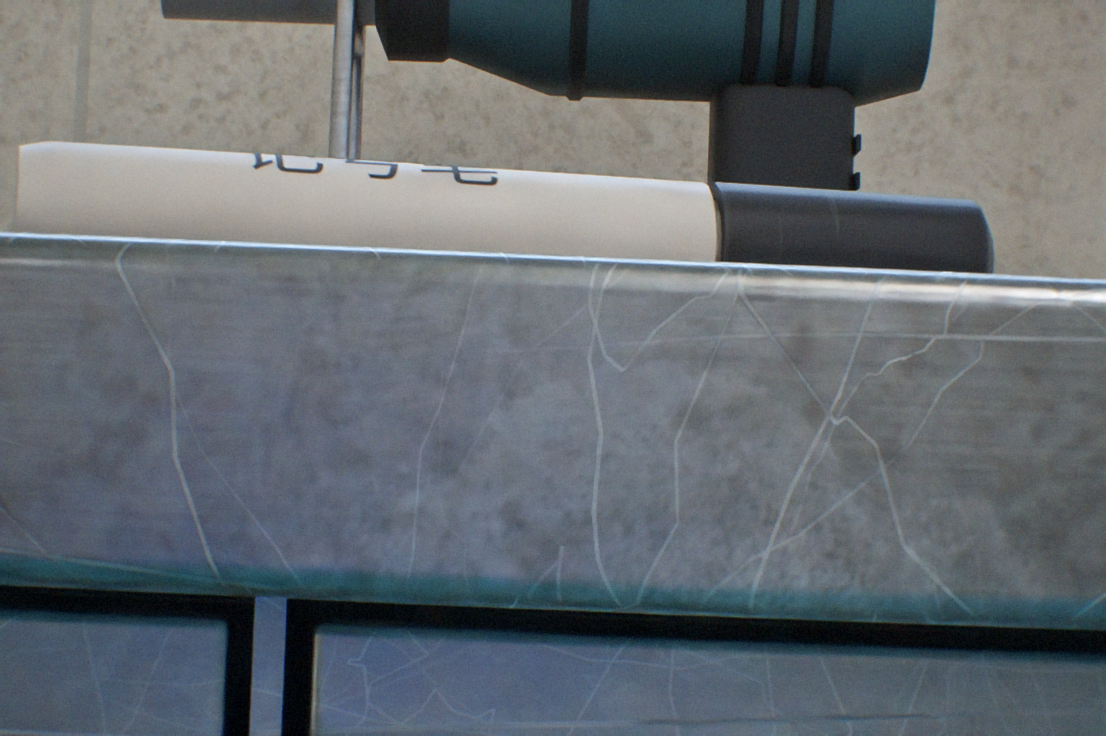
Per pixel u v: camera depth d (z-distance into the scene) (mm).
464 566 331
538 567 331
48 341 331
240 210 406
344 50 833
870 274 334
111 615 370
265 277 332
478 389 332
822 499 332
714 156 856
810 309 333
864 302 333
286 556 330
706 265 335
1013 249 1007
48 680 369
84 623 370
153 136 1004
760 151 849
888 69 848
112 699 369
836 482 332
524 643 370
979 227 429
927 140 1008
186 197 404
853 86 852
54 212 401
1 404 331
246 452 331
